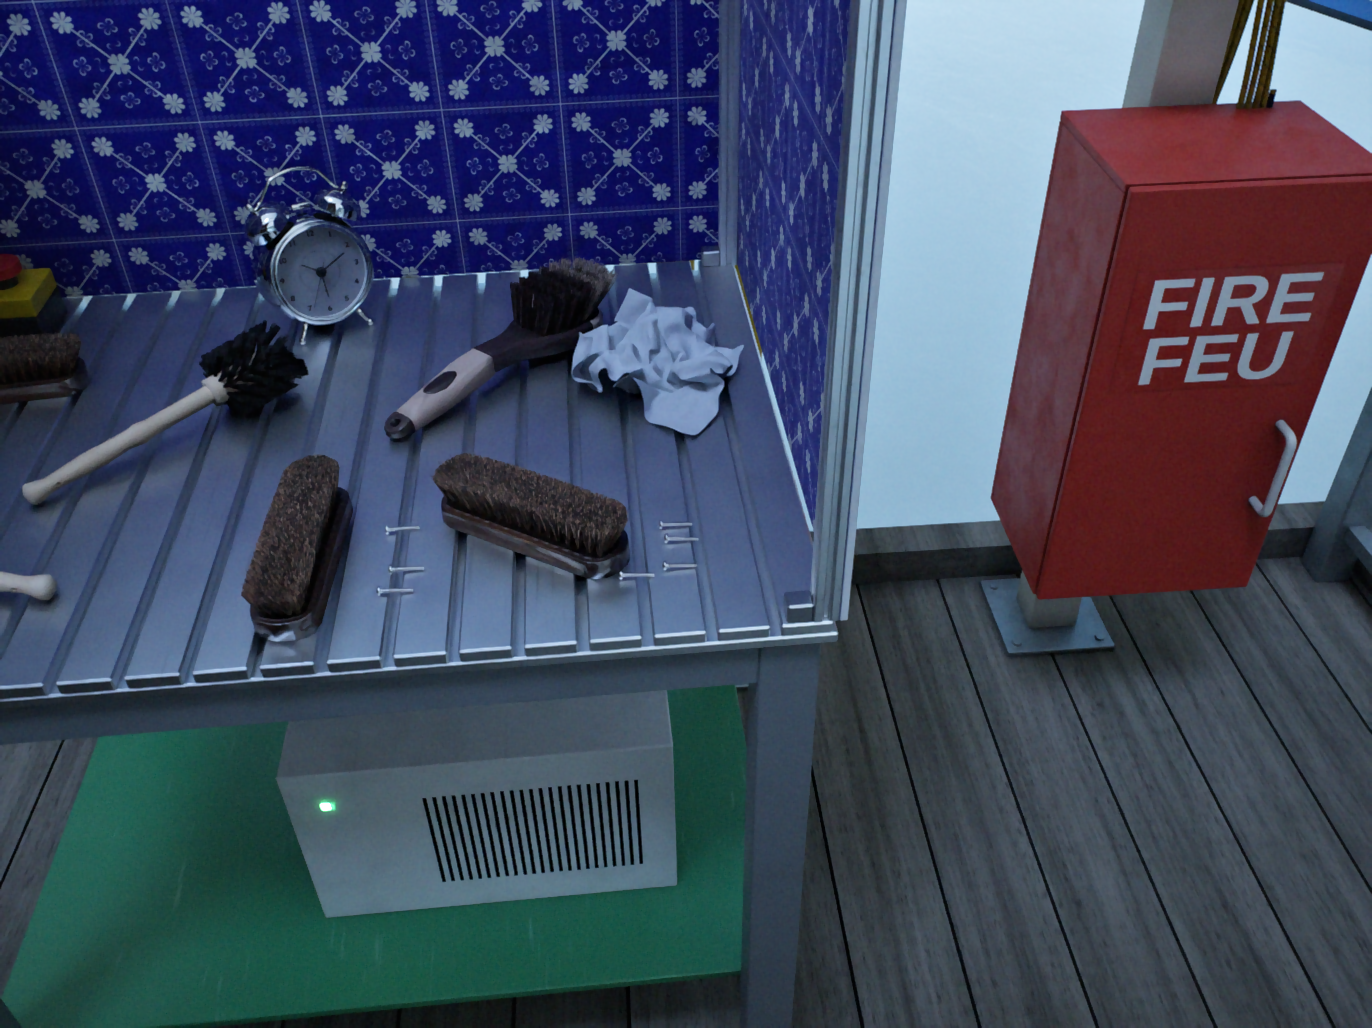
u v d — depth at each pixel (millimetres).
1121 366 1409
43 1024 1256
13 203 1241
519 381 1177
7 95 1174
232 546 972
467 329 1242
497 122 1237
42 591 912
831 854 1681
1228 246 1320
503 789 1238
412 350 1211
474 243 1318
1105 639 1990
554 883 1348
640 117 1248
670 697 1602
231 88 1190
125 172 1232
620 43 1199
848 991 1520
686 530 978
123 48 1157
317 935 1332
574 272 1205
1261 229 1310
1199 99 1455
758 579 930
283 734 1563
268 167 1243
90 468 1034
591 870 1339
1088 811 1731
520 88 1217
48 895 1378
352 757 1215
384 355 1227
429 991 1278
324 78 1193
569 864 1328
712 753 1525
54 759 1844
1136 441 1481
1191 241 1313
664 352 1155
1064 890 1630
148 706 892
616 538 928
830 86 787
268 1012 1262
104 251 1283
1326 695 1898
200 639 906
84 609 934
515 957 1307
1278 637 2001
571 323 1190
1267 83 1429
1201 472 1520
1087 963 1545
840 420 782
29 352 1133
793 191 953
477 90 1214
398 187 1270
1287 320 1385
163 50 1162
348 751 1221
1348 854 1673
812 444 950
